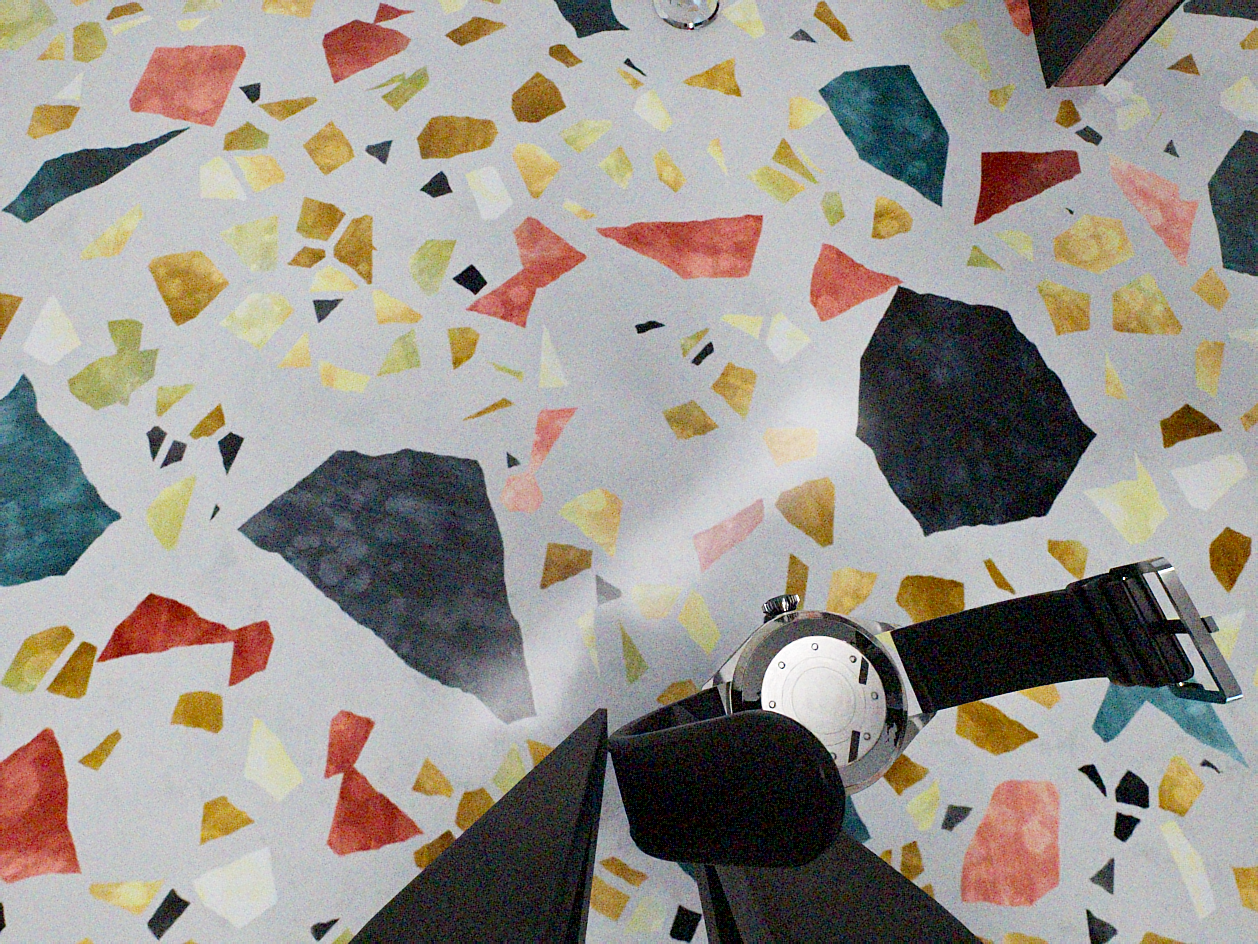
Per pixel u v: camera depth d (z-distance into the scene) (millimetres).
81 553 213
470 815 201
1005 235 247
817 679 143
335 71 253
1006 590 220
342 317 232
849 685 143
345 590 213
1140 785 208
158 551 214
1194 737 212
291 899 195
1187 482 229
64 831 197
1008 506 226
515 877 74
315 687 207
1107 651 108
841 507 224
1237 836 206
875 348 236
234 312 232
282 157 245
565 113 252
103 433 221
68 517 215
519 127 250
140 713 204
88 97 247
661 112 254
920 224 247
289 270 236
